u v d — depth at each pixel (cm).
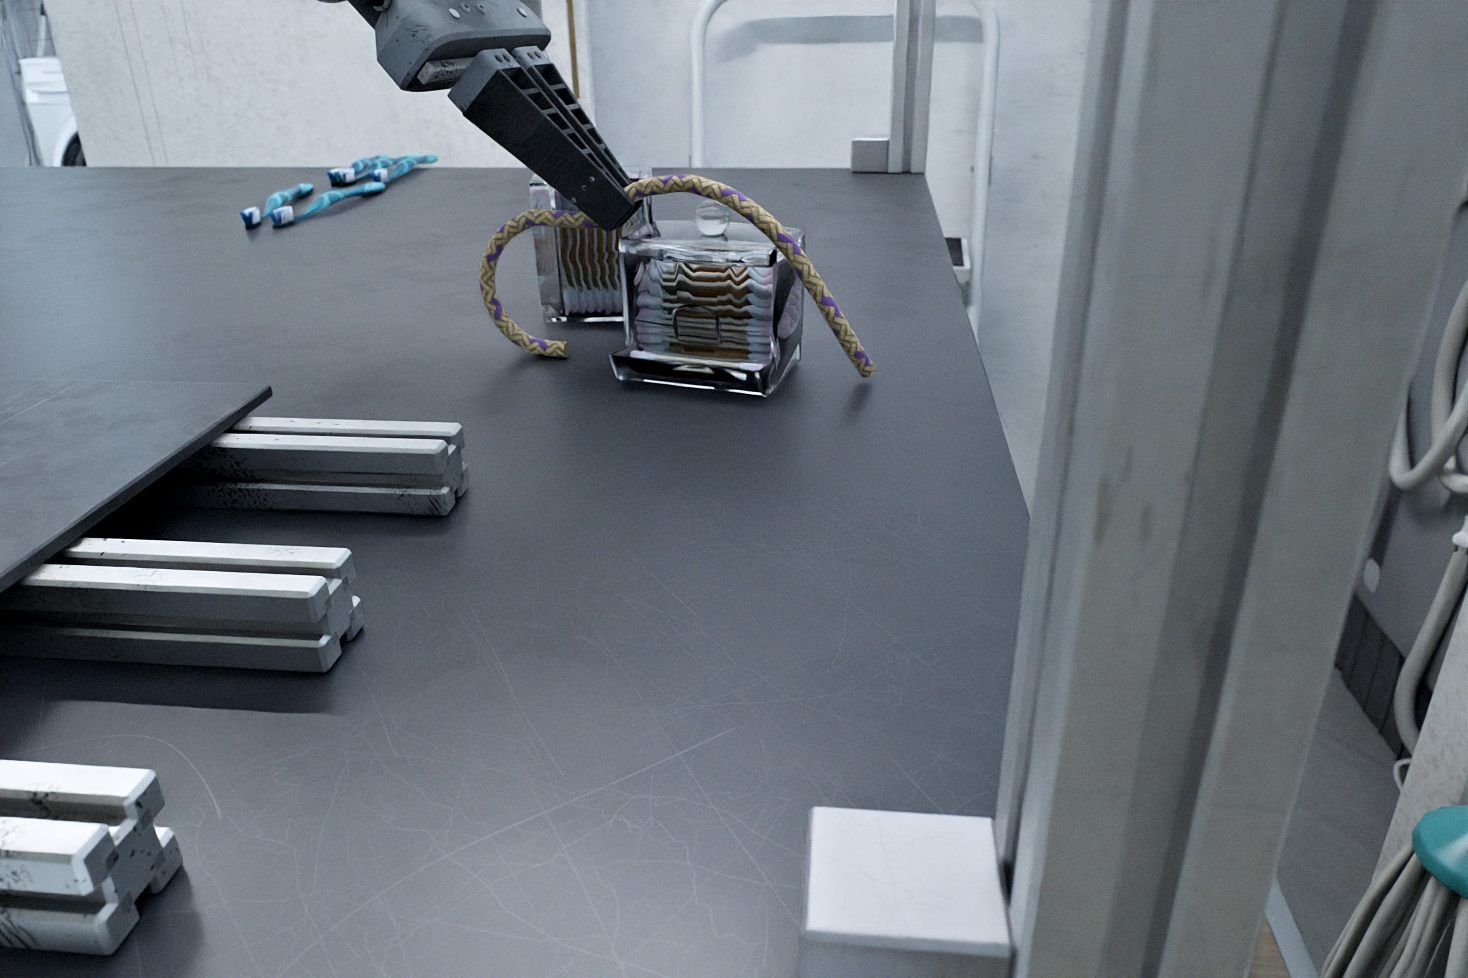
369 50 145.4
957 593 37.8
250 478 44.5
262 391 47.1
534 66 56.8
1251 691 16.5
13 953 24.4
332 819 28.2
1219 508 16.2
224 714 32.3
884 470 47.2
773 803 28.4
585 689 33.1
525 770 29.8
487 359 61.7
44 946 24.2
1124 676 16.6
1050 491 18.2
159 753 30.7
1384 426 14.5
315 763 30.2
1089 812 17.8
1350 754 159.3
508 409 54.5
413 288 76.0
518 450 49.8
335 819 28.2
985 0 141.8
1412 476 140.1
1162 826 18.9
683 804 28.4
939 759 29.9
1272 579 15.6
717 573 39.3
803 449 49.4
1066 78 150.7
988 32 143.1
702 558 40.4
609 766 29.9
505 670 34.1
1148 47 12.9
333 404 55.6
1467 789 81.4
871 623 36.2
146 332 67.5
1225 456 15.9
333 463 43.1
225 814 28.4
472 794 28.9
